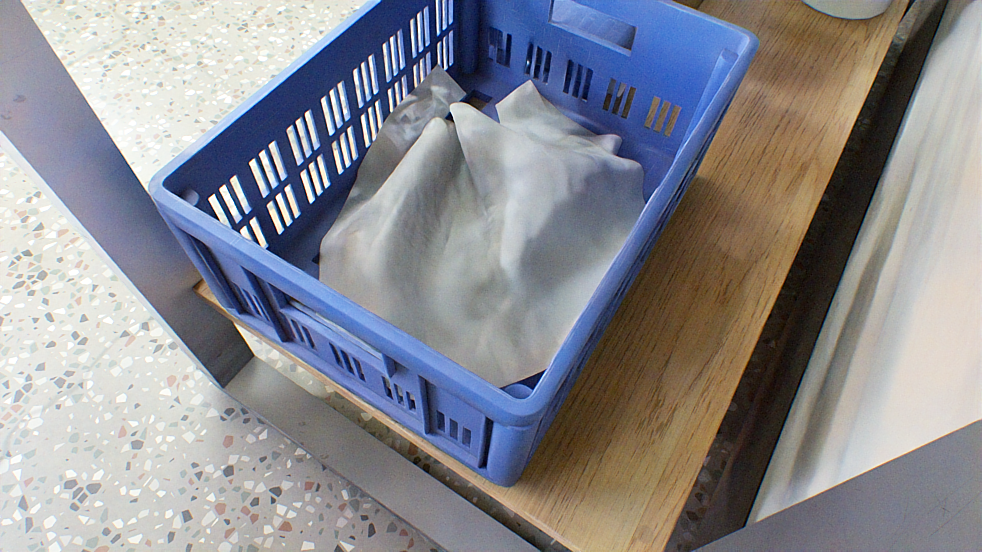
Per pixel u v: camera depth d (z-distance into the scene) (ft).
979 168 1.502
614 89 2.053
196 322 1.928
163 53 3.348
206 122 3.087
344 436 2.177
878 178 2.443
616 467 1.597
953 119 1.926
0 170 2.872
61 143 1.263
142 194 1.504
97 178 1.375
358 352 1.356
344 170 1.948
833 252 2.477
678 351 1.783
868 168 2.713
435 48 2.081
